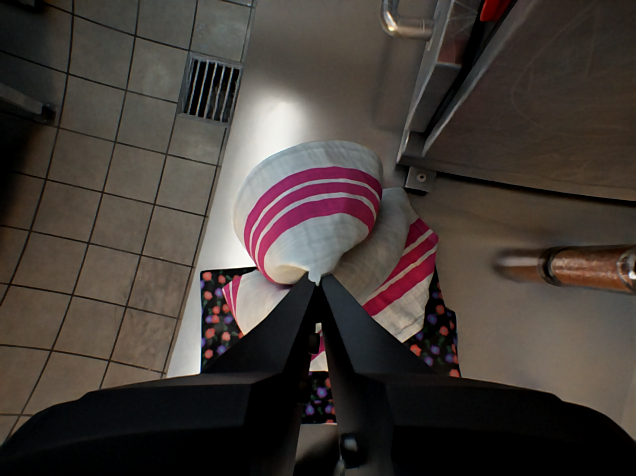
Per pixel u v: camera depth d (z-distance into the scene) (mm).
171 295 1353
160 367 1342
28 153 1429
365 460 68
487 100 224
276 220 175
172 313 1349
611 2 155
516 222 389
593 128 240
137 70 1411
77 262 1393
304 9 423
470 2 238
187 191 1370
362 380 64
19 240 1415
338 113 413
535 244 386
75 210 1405
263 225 186
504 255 388
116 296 1372
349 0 419
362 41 415
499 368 383
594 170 304
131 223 1383
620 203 382
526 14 160
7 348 1394
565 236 384
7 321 1400
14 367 1388
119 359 1358
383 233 219
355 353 76
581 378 376
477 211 393
